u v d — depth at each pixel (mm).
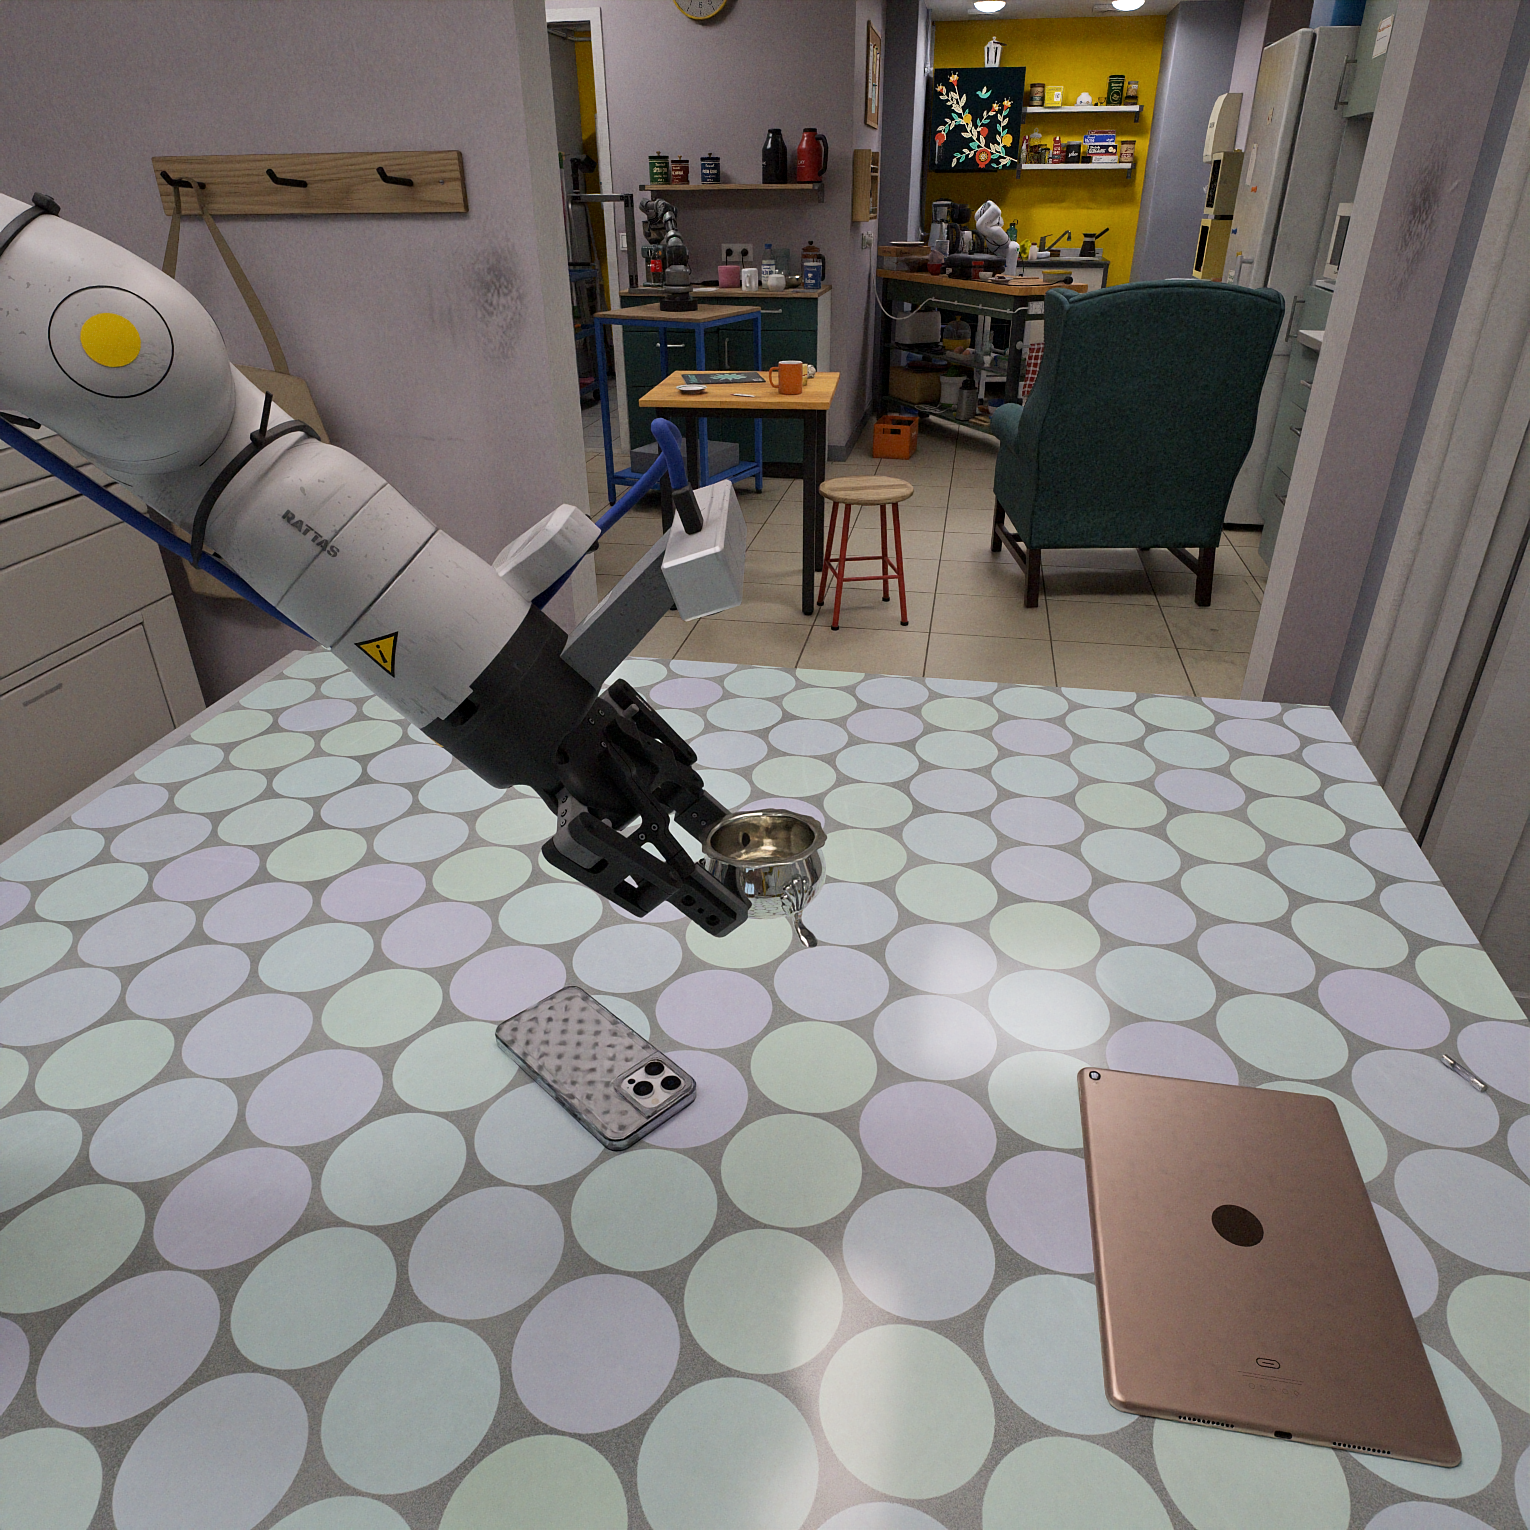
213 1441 517
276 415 442
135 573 1748
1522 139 1160
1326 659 1624
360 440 1743
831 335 5529
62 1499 493
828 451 5811
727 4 4907
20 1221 629
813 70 4972
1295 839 990
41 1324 571
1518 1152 667
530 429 1681
